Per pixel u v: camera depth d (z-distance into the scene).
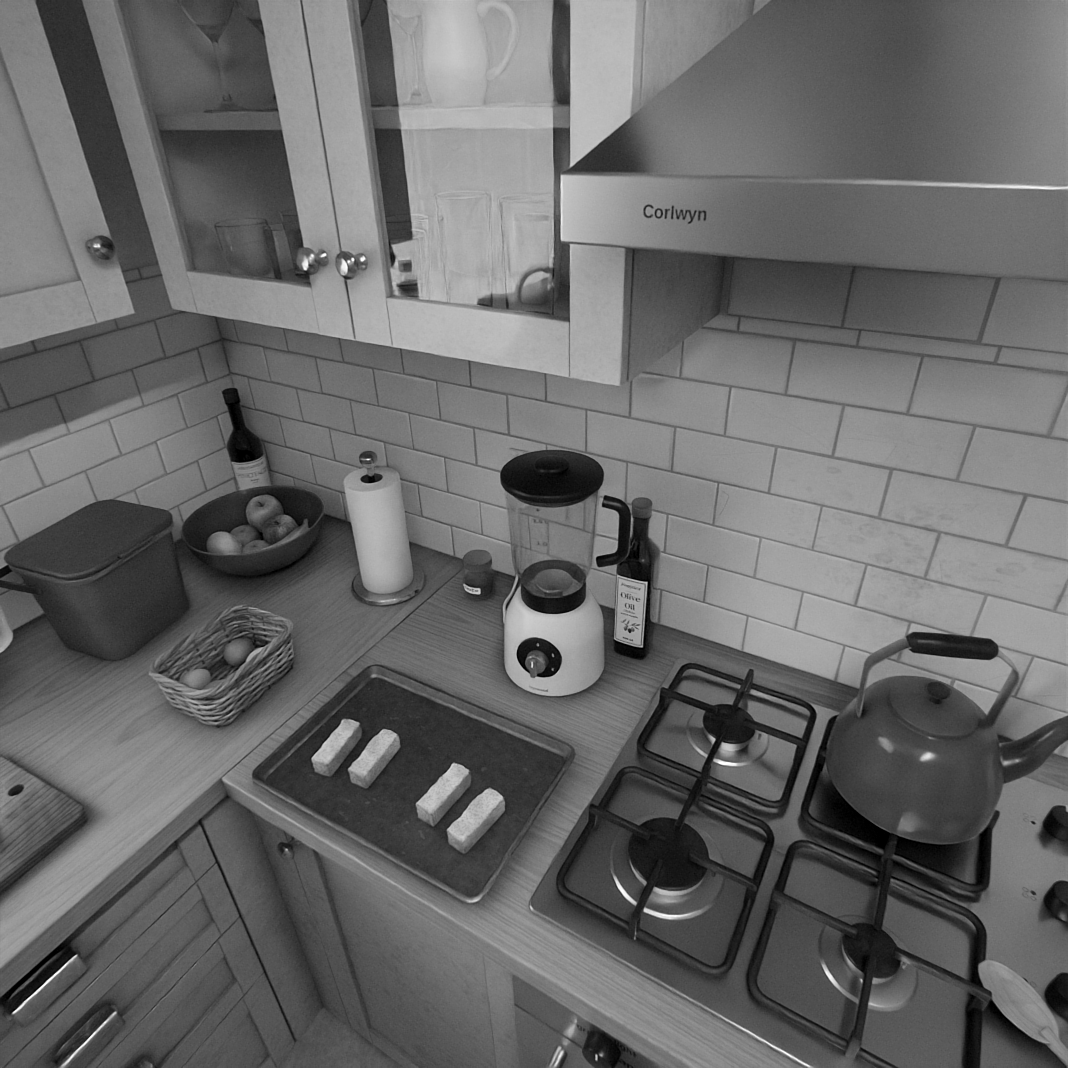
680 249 0.490
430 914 0.858
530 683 1.119
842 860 0.860
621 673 1.175
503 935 0.815
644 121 0.501
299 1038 1.531
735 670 1.174
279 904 1.274
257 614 1.213
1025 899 0.828
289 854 1.069
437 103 0.792
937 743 0.819
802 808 0.923
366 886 1.066
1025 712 1.003
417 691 1.146
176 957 1.098
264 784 0.980
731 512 1.095
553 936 0.813
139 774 1.026
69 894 0.872
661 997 0.755
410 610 1.335
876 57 0.452
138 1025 1.057
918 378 0.875
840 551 1.033
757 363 0.967
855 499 0.986
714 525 1.124
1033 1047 0.702
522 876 0.876
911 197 0.409
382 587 1.352
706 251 0.482
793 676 1.158
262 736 1.081
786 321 0.924
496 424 1.257
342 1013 1.437
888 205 0.416
